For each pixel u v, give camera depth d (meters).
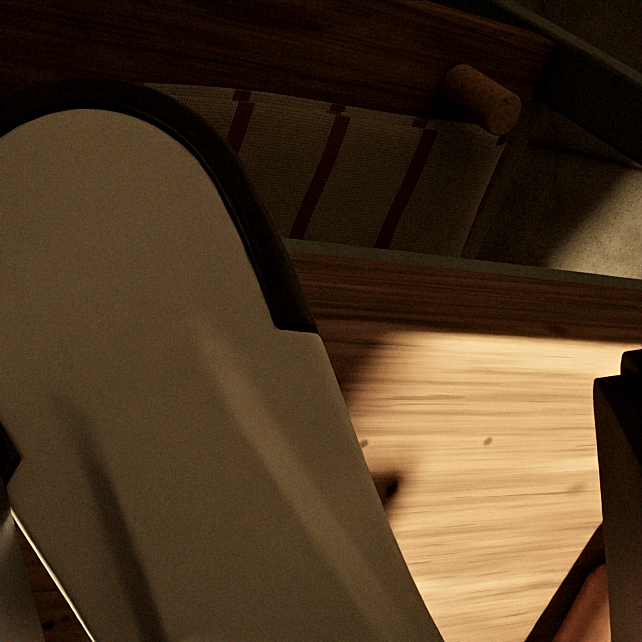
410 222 0.761
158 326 0.092
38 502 0.089
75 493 0.088
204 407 0.088
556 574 0.276
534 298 0.246
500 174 0.821
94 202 0.097
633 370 0.081
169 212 0.096
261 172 0.683
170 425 0.088
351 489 0.087
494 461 0.241
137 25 0.607
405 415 0.220
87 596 0.086
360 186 0.727
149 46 0.617
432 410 0.223
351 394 0.210
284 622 0.080
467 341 0.219
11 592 0.086
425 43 0.710
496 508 0.250
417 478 0.231
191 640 0.080
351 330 0.203
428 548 0.244
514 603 0.272
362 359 0.207
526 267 0.357
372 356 0.208
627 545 0.079
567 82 0.763
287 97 0.676
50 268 0.095
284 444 0.088
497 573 0.262
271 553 0.083
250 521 0.084
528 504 0.255
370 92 0.707
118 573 0.086
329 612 0.079
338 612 0.079
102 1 0.591
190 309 0.093
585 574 0.283
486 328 0.223
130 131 0.099
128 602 0.085
